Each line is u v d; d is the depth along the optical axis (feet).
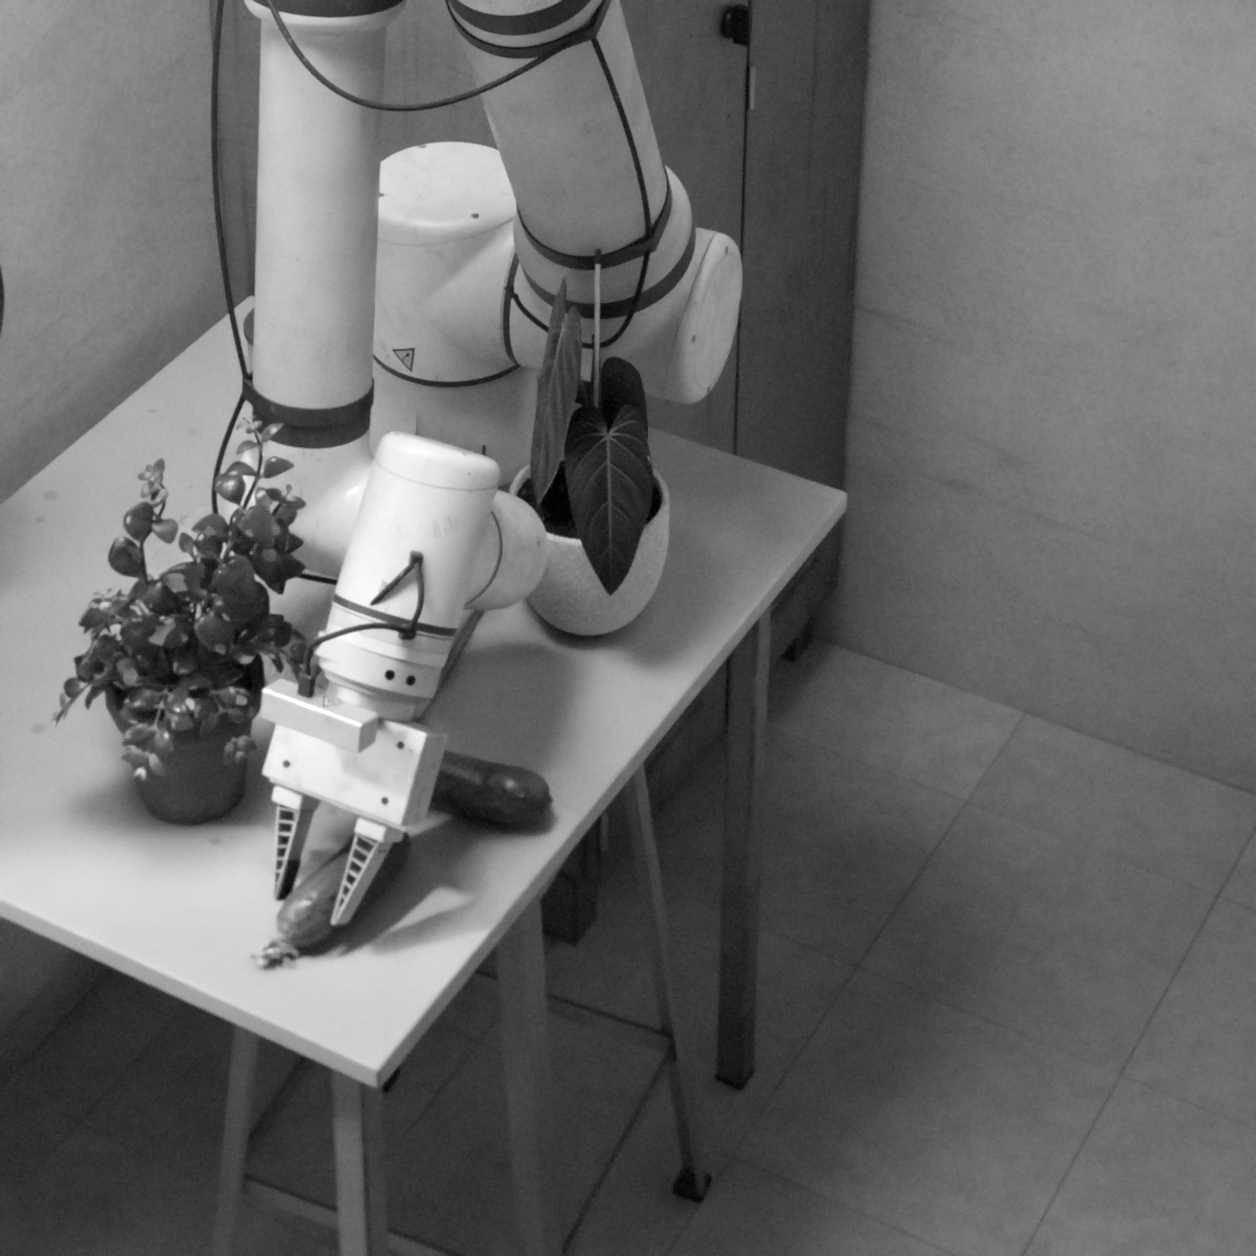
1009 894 11.584
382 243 9.380
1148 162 11.053
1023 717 12.437
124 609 8.411
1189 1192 10.398
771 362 11.364
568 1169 10.499
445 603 7.996
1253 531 11.509
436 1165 10.519
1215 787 12.071
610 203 8.622
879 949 11.350
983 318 11.720
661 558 9.006
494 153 9.603
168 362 10.618
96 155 9.931
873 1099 10.748
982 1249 10.204
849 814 11.957
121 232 10.166
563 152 8.387
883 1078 10.828
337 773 8.022
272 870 8.307
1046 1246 10.213
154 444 9.966
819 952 11.340
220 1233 9.696
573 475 8.733
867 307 11.981
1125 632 12.021
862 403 12.199
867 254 11.870
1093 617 12.069
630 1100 10.753
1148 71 10.893
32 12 9.442
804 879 11.660
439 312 9.383
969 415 11.953
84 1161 10.552
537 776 8.407
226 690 8.211
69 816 8.495
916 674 12.656
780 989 11.187
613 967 11.286
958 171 11.489
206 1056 10.944
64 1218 10.348
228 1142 9.531
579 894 11.279
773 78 10.711
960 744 12.293
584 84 8.179
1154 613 11.909
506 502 8.497
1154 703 12.098
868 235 11.829
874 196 11.735
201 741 8.232
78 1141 10.626
